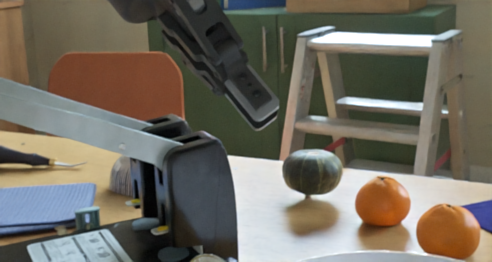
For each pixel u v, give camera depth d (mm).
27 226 768
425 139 1789
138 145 583
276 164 979
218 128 2811
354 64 2494
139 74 1768
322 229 750
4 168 1006
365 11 2469
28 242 660
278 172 944
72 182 934
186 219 599
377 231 739
